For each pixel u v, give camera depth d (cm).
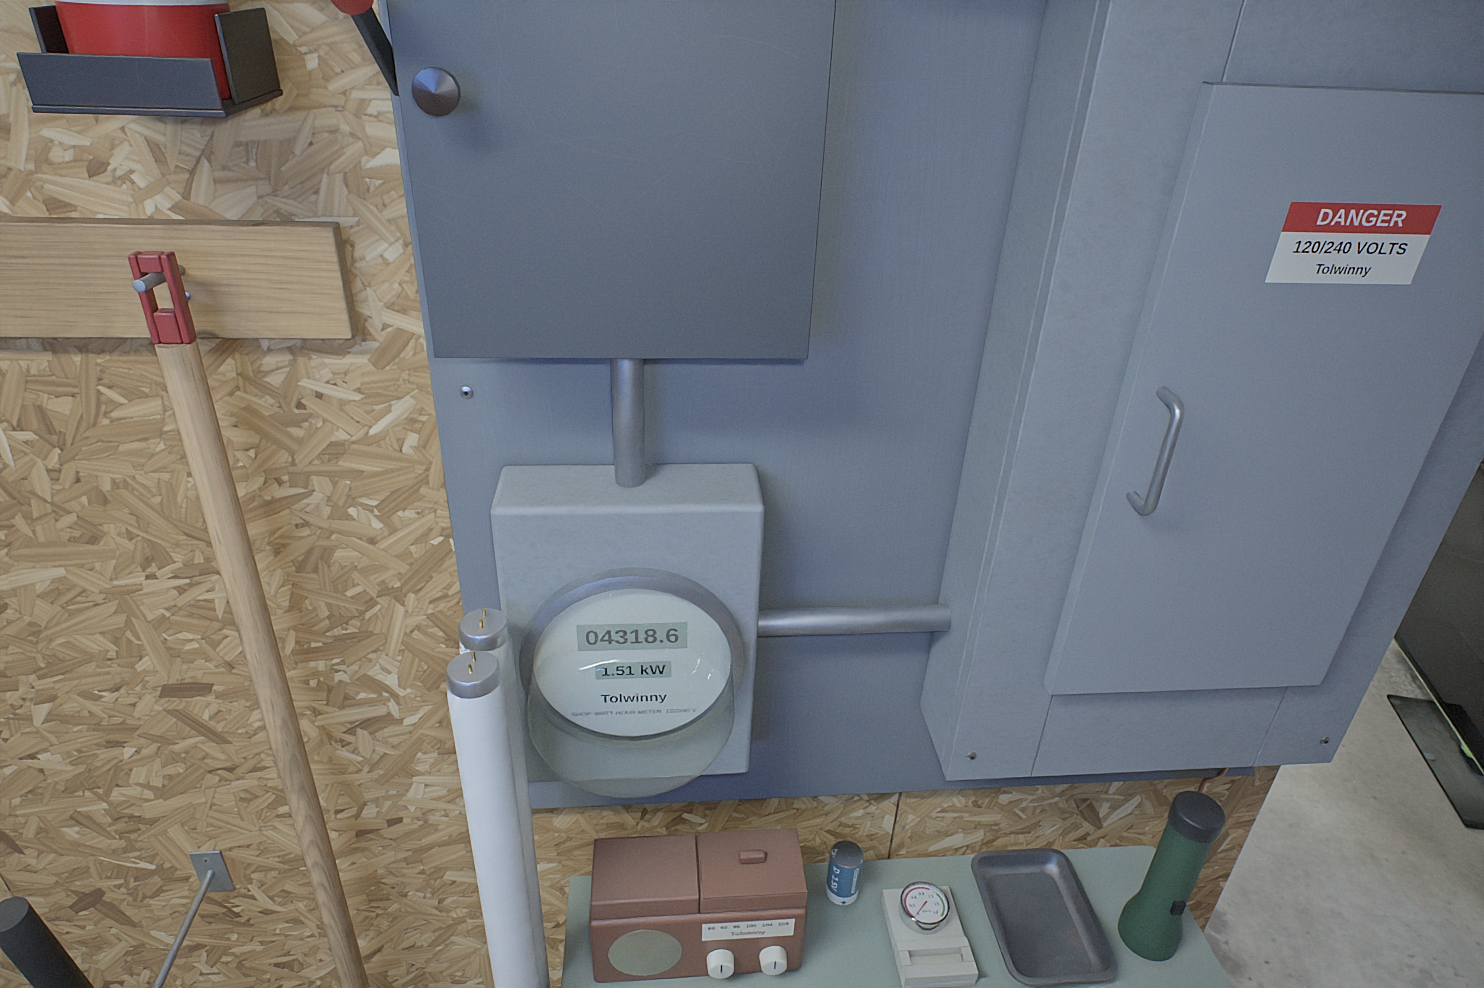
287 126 60.1
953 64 60.3
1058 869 99.6
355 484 73.6
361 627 80.6
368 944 102.1
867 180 63.5
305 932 100.1
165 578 76.2
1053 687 74.1
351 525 75.4
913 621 78.5
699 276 57.4
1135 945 92.0
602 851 86.5
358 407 70.3
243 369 68.0
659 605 70.4
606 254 56.1
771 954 86.0
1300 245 57.0
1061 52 56.6
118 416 68.9
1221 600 71.2
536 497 67.4
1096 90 52.8
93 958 99.0
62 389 67.4
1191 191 54.7
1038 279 60.4
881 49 59.4
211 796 88.9
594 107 51.9
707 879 84.4
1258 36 52.2
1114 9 50.8
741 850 87.3
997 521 68.1
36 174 60.1
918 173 63.6
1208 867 109.6
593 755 78.7
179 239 61.3
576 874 99.5
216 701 83.2
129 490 72.0
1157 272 58.0
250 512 73.9
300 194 62.3
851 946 91.8
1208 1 51.0
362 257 64.7
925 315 68.9
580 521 66.9
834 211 64.4
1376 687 250.7
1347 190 55.6
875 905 95.9
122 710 82.7
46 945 70.6
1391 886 195.3
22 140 59.0
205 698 82.9
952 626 78.6
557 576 69.1
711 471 71.9
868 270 66.7
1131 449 63.4
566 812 94.6
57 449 69.7
